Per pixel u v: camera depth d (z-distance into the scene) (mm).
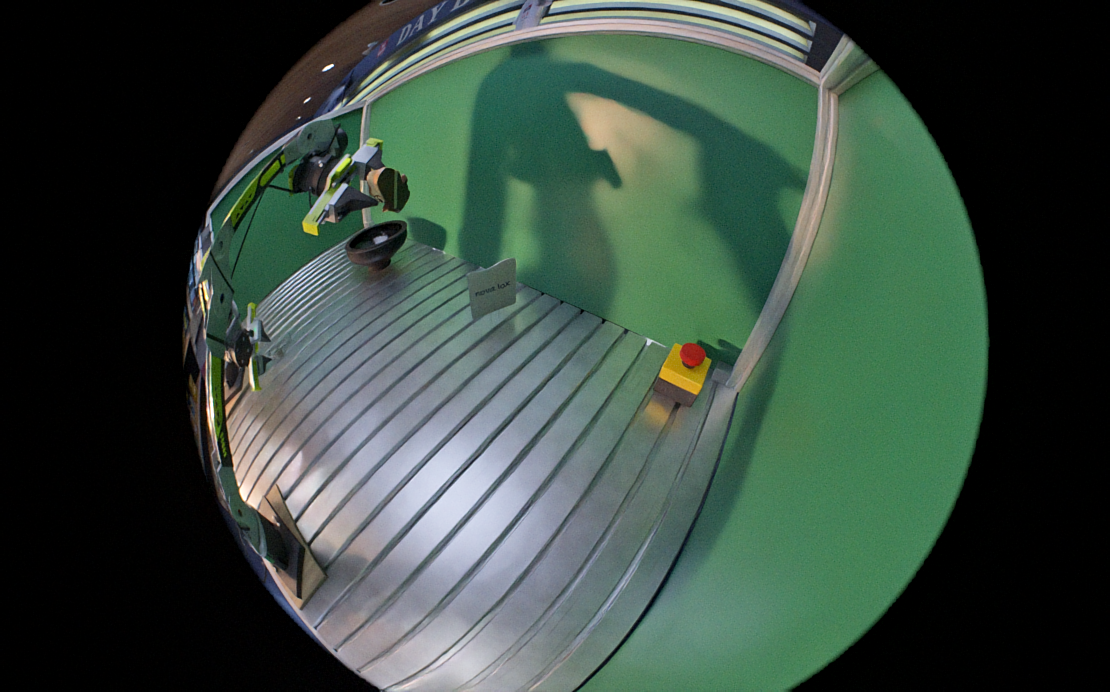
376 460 329
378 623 134
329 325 505
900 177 64
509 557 278
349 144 627
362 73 1351
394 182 302
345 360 454
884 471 63
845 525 71
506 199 573
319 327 495
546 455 391
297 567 106
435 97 479
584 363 524
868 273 137
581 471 379
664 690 60
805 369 232
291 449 275
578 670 158
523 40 313
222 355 92
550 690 121
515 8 949
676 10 812
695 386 446
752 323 459
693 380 446
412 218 769
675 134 355
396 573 216
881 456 71
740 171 340
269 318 481
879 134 72
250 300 461
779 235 360
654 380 515
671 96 316
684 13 830
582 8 1046
